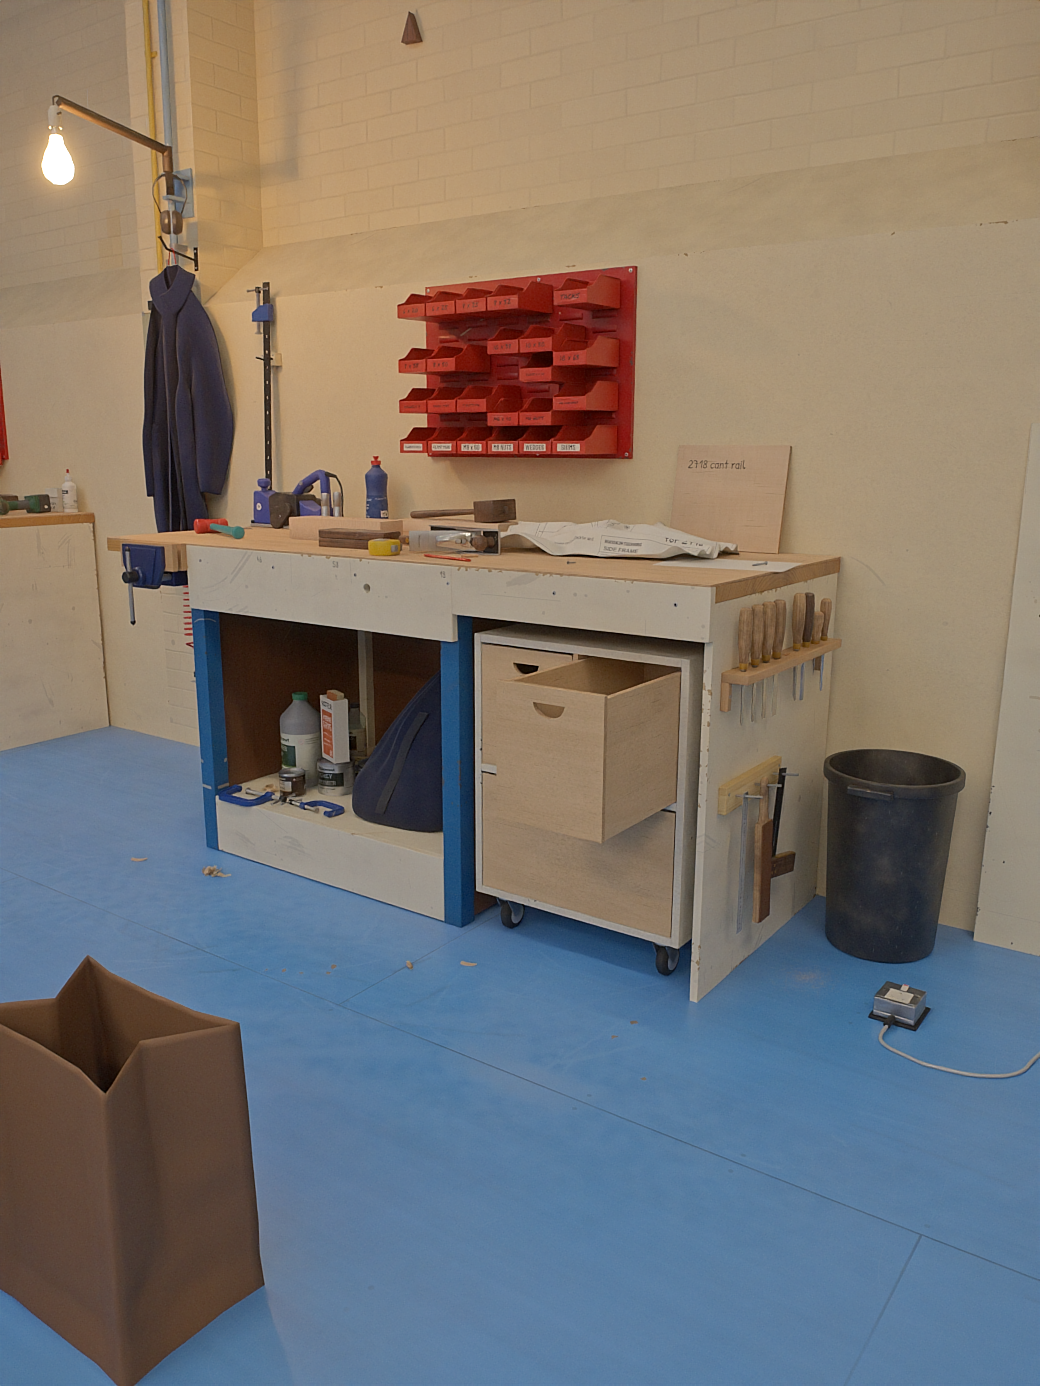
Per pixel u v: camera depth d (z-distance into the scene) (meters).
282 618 2.829
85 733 4.516
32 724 4.343
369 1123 1.910
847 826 2.486
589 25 3.143
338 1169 1.786
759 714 2.405
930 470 2.543
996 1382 1.370
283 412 3.722
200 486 3.869
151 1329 1.393
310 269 3.705
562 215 3.233
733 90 2.939
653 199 3.077
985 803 2.610
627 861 2.389
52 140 2.973
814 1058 2.120
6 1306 1.487
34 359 4.498
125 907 2.805
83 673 4.502
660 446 2.932
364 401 3.504
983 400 2.449
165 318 3.736
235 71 3.837
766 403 2.742
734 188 2.938
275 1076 2.052
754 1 2.863
